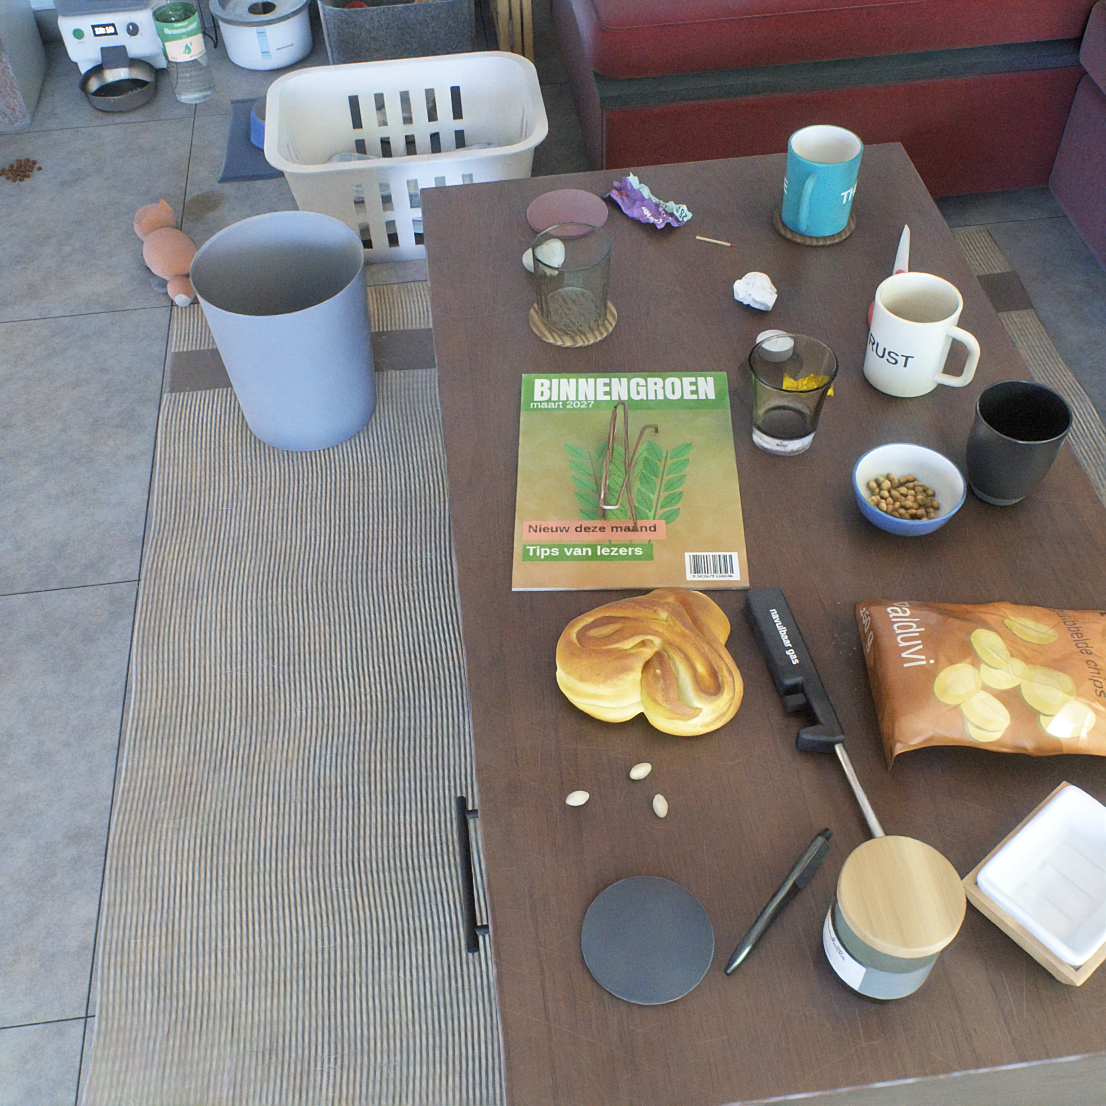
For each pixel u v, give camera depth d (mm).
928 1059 837
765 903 912
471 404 1270
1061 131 2045
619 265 1412
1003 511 1153
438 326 1352
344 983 1336
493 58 2183
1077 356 1956
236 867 1428
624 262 1415
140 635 1650
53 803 1496
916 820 952
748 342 1318
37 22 2690
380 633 1639
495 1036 1294
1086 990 863
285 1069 1280
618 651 1001
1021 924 858
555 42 2654
